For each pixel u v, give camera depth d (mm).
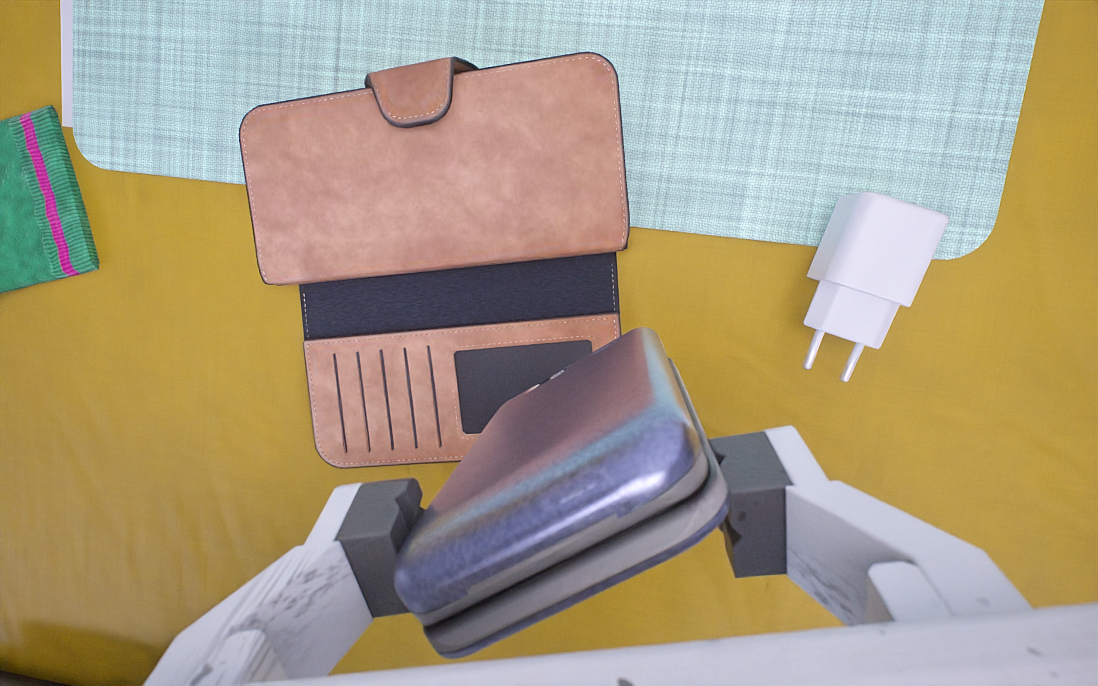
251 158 295
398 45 304
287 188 295
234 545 355
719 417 309
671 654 58
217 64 317
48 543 371
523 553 81
